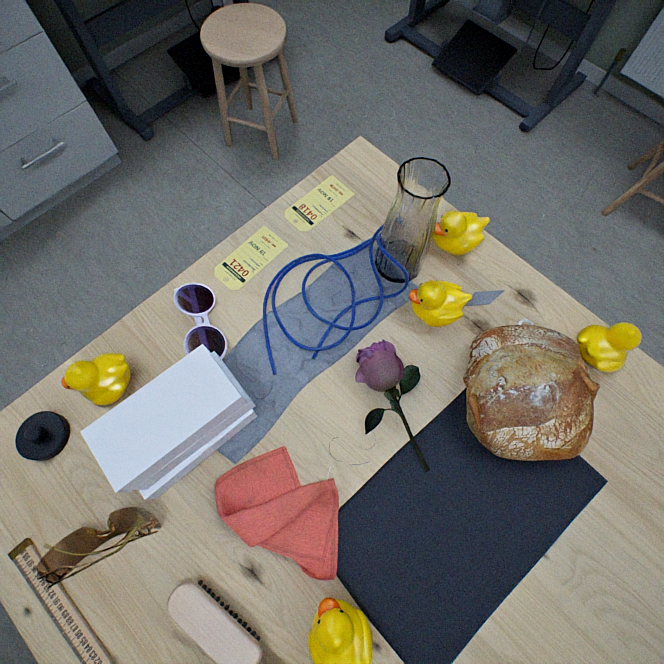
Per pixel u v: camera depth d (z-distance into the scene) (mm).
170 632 530
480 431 572
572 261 1762
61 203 1852
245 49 1532
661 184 1909
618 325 612
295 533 561
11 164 1550
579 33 1775
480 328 681
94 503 583
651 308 1687
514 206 1861
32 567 548
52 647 524
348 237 741
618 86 2062
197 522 576
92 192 1874
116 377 598
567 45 2115
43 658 520
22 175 1604
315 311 688
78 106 1581
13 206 1659
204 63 2027
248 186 1891
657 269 1751
